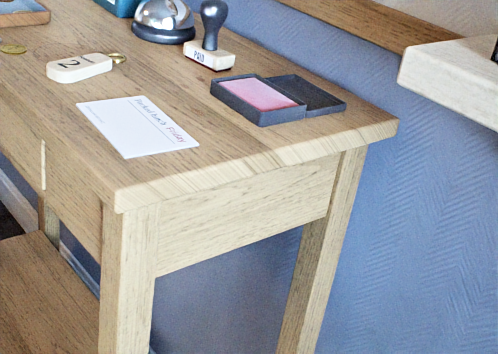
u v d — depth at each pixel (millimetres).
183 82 665
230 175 537
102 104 586
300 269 760
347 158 668
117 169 494
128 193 474
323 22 750
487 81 391
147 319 585
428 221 696
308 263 746
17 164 692
